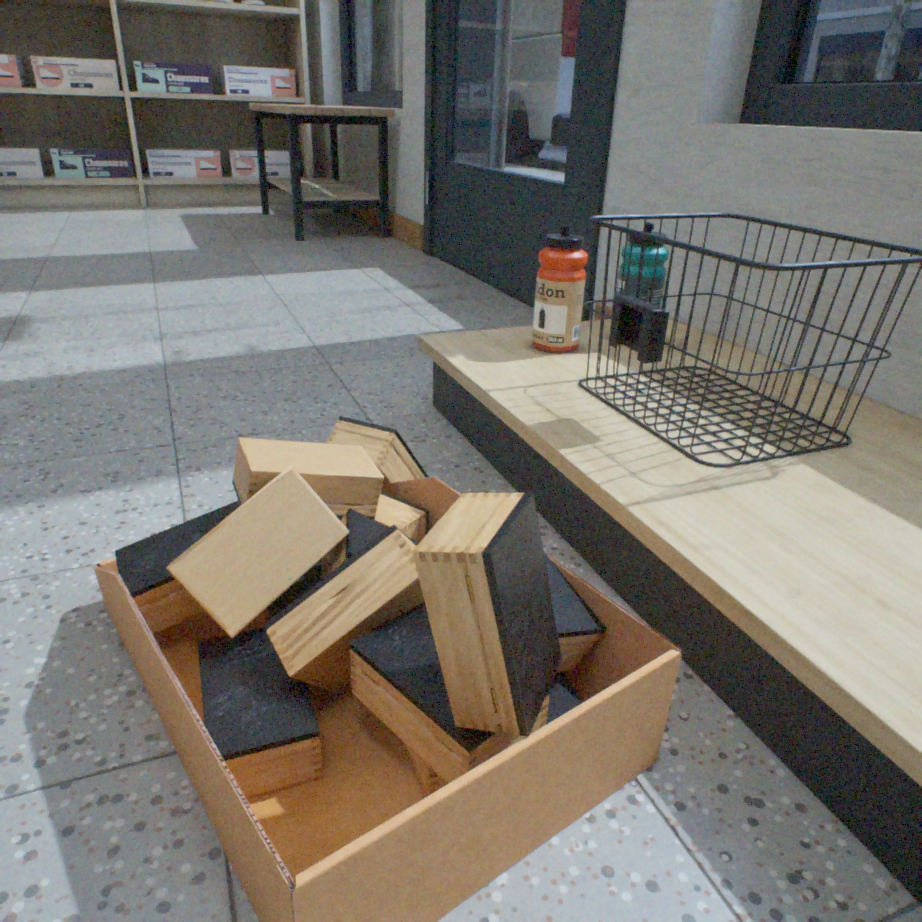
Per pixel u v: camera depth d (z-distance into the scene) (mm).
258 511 606
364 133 3012
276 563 605
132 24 3340
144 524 866
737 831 518
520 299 1951
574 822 521
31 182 3147
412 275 2187
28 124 3352
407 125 2523
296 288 1987
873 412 942
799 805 540
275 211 3365
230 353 1460
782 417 912
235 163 3509
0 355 1405
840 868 495
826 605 564
